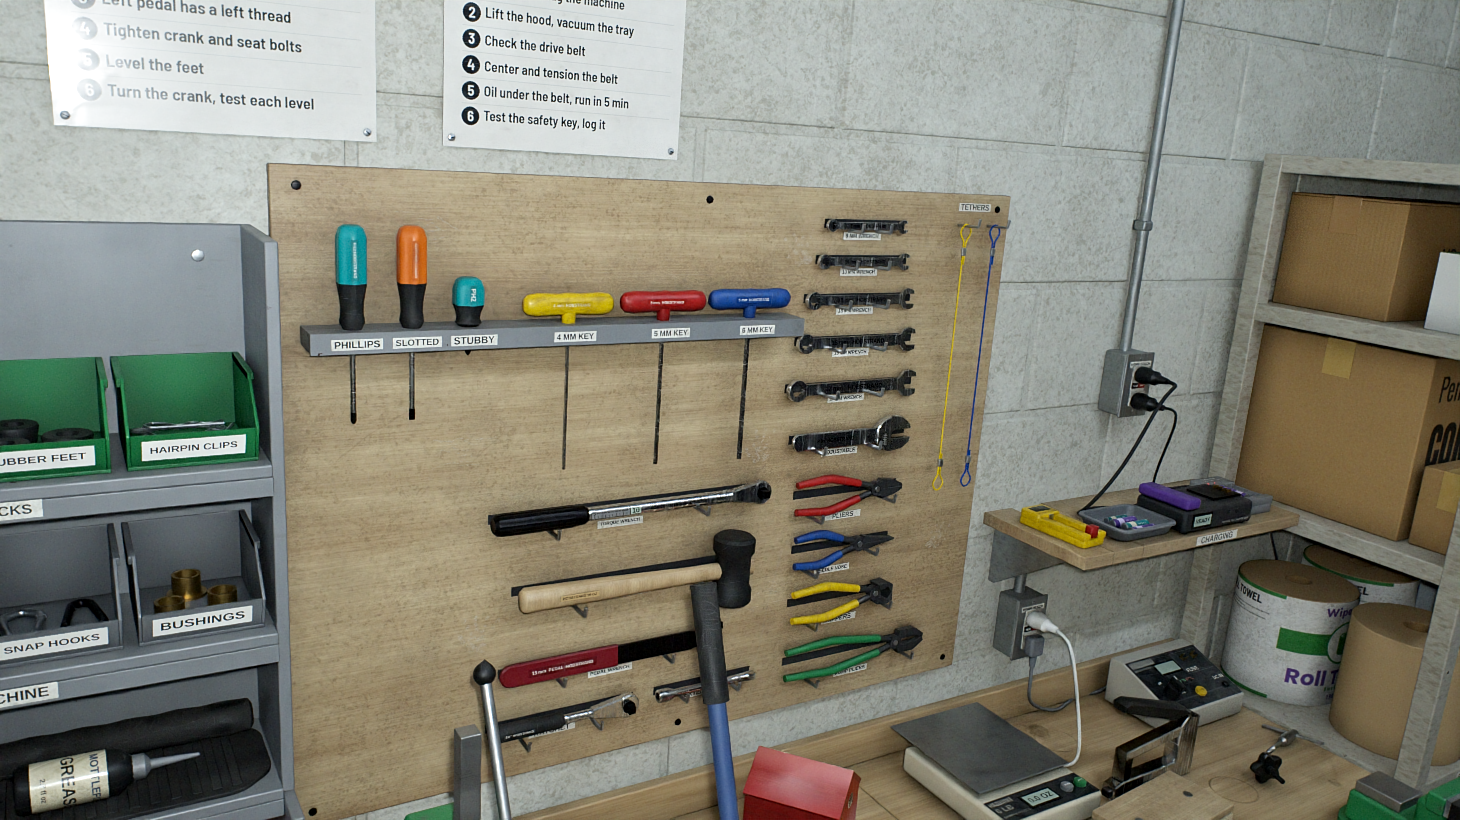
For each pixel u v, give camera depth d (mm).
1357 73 1992
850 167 1458
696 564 1460
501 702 1356
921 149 1513
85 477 937
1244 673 2027
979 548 1766
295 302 1119
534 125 1217
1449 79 2151
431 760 1324
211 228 1066
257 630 1045
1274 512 1852
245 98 1062
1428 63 2104
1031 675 1801
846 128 1442
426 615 1276
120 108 1011
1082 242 1722
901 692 1753
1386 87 2048
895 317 1538
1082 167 1682
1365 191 2092
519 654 1353
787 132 1399
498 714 1358
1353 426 1821
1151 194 1746
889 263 1468
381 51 1120
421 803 1350
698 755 1563
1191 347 1930
